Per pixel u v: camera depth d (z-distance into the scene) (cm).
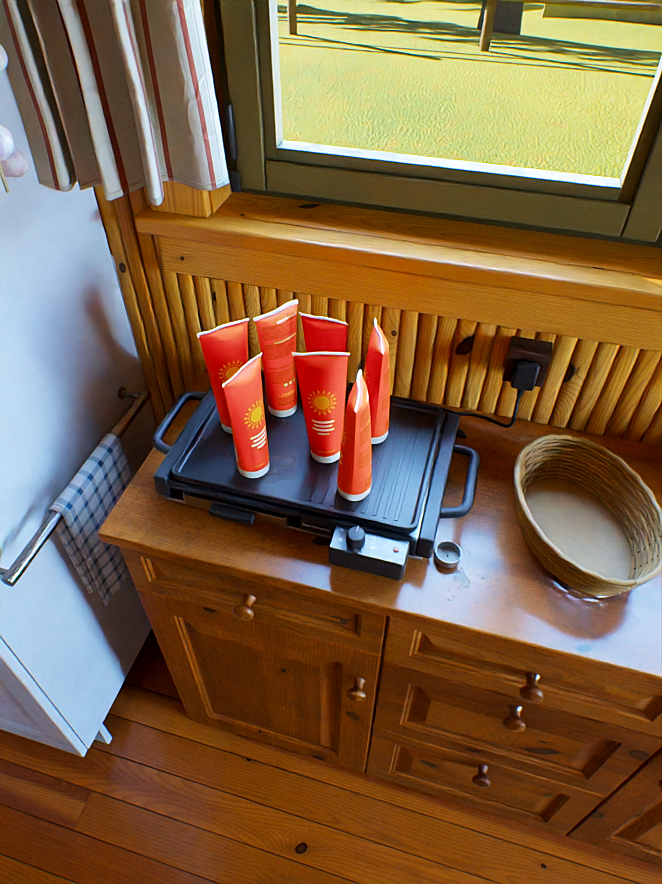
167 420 105.2
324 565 92.8
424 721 115.2
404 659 100.4
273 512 96.7
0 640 107.2
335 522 91.2
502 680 96.5
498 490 102.9
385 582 90.9
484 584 90.6
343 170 96.6
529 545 93.8
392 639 96.9
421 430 103.0
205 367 129.2
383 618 93.3
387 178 95.4
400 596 89.3
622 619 86.8
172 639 121.5
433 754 124.6
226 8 85.5
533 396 110.9
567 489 102.2
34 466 106.4
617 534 95.9
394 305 103.7
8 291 92.4
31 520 108.5
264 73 90.7
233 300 114.9
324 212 103.5
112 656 148.8
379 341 88.0
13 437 99.8
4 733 158.6
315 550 94.7
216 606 106.2
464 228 99.8
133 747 156.3
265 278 107.3
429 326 106.9
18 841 142.2
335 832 143.5
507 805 134.7
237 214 103.0
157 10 77.6
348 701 118.3
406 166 94.1
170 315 122.5
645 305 88.4
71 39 76.4
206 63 81.6
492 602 88.6
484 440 110.8
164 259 110.5
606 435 112.4
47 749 155.9
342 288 104.3
